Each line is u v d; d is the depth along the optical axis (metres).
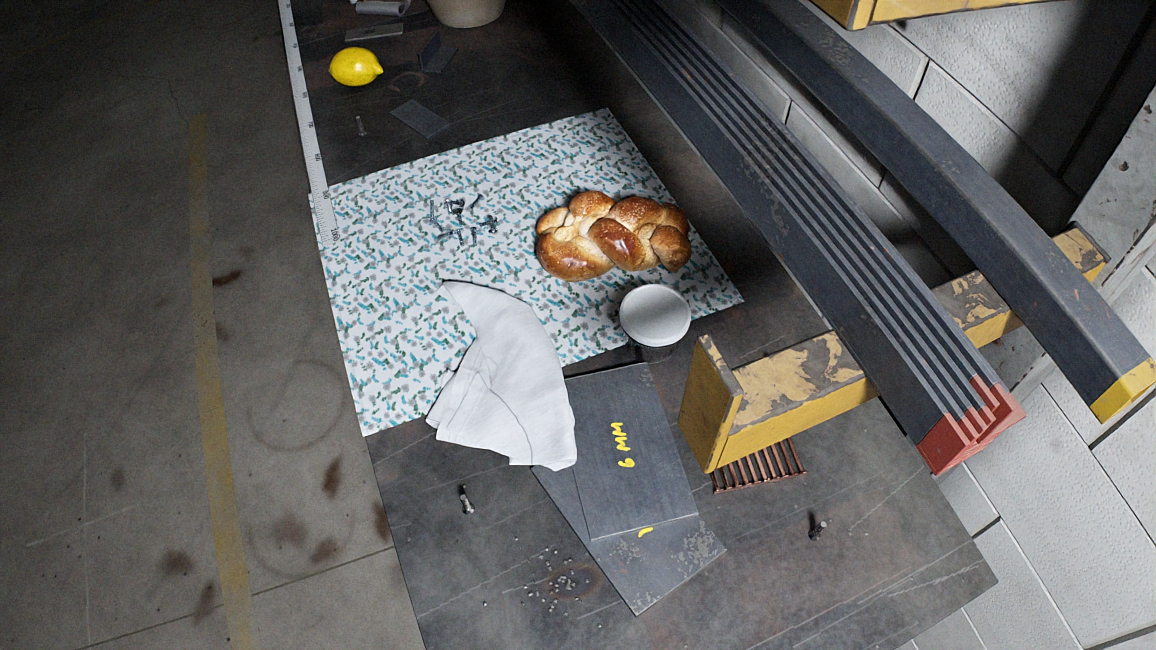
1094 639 0.656
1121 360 0.354
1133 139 0.400
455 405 0.807
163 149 2.500
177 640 1.439
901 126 0.477
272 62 2.825
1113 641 0.630
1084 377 0.376
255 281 2.080
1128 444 0.565
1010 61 0.571
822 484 0.754
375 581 1.542
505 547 0.719
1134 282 0.517
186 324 1.985
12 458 1.706
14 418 1.785
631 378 0.822
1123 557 0.598
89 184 2.402
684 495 0.735
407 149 1.098
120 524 1.605
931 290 0.437
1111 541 0.611
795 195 0.424
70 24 3.279
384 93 1.193
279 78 2.744
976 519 0.834
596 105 1.157
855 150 0.853
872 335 0.379
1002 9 0.555
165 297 2.050
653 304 0.815
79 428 1.770
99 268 2.134
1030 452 0.708
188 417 1.796
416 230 0.989
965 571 0.686
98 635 1.430
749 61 1.014
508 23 1.325
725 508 0.741
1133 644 0.598
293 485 1.682
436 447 0.789
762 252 0.958
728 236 0.976
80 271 2.130
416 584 0.695
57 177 2.444
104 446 1.738
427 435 0.798
